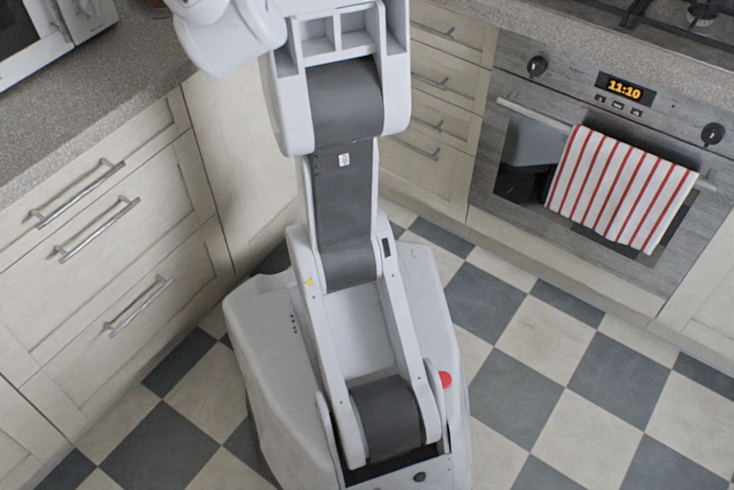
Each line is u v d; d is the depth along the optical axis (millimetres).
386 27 916
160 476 1614
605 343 1851
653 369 1798
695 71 1186
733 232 1391
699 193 1349
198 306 1729
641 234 1427
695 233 1422
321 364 1250
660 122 1291
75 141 1080
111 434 1683
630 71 1240
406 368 1279
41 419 1401
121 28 1278
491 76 1468
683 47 1223
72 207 1194
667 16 1290
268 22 643
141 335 1583
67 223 1202
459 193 1854
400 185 1999
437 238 2097
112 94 1147
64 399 1435
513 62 1406
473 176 1732
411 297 1503
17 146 1062
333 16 813
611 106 1334
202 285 1712
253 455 1647
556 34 1281
